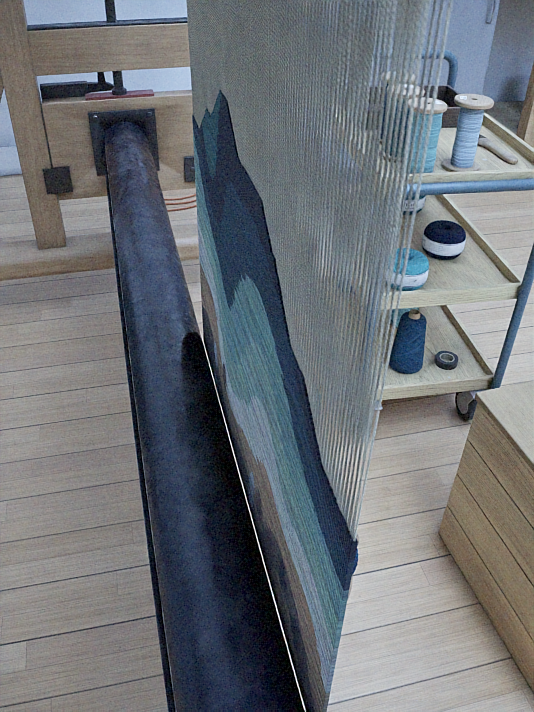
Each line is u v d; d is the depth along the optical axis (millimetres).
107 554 1459
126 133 1831
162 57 1843
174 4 2851
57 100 1871
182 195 2959
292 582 652
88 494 1594
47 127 1886
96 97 1870
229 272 781
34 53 1757
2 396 1871
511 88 3473
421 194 1306
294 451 562
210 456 874
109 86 1937
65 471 1651
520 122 2937
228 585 716
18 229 2685
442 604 1371
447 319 1950
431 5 2603
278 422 613
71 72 1810
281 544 683
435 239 1623
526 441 1144
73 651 1278
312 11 359
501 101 3507
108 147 1806
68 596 1374
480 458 1280
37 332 2119
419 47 243
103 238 2174
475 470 1306
